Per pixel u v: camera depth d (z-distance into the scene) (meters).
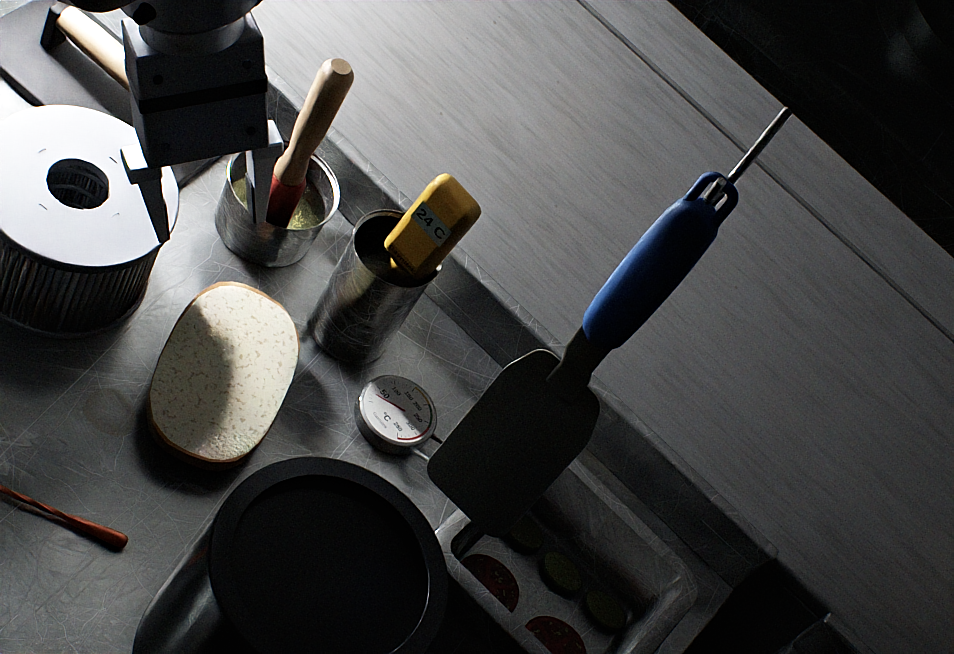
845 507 1.229
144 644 1.053
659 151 1.168
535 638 1.134
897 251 1.088
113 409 1.179
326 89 1.186
